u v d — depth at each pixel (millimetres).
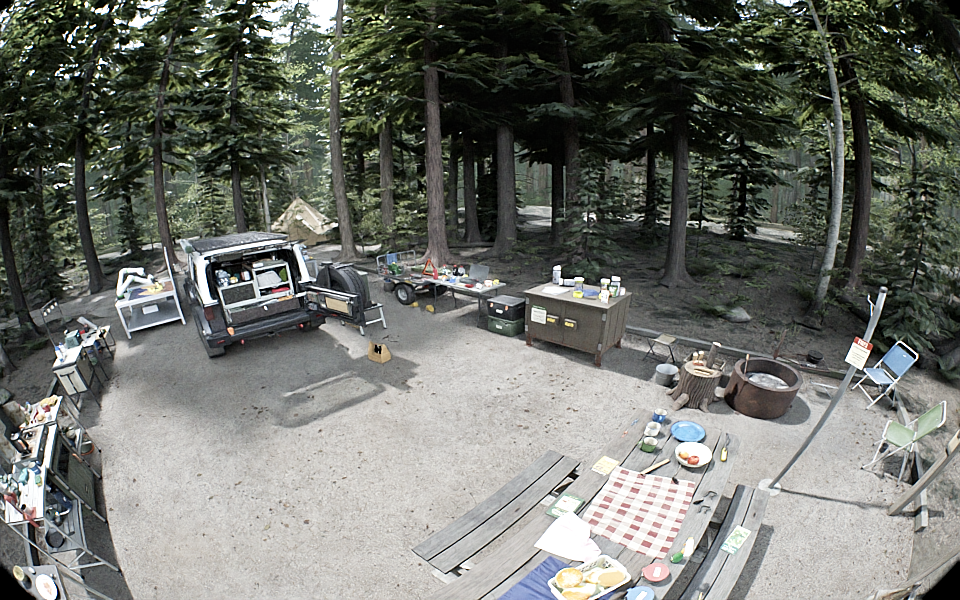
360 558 1511
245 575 1150
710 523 1333
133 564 807
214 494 1840
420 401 3451
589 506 1357
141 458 1983
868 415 2092
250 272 4221
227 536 1454
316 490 2112
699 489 1334
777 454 2074
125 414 2561
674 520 1157
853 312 4458
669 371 3612
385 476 2345
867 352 1190
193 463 2134
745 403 2736
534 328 4562
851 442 1841
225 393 3358
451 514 1969
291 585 1172
